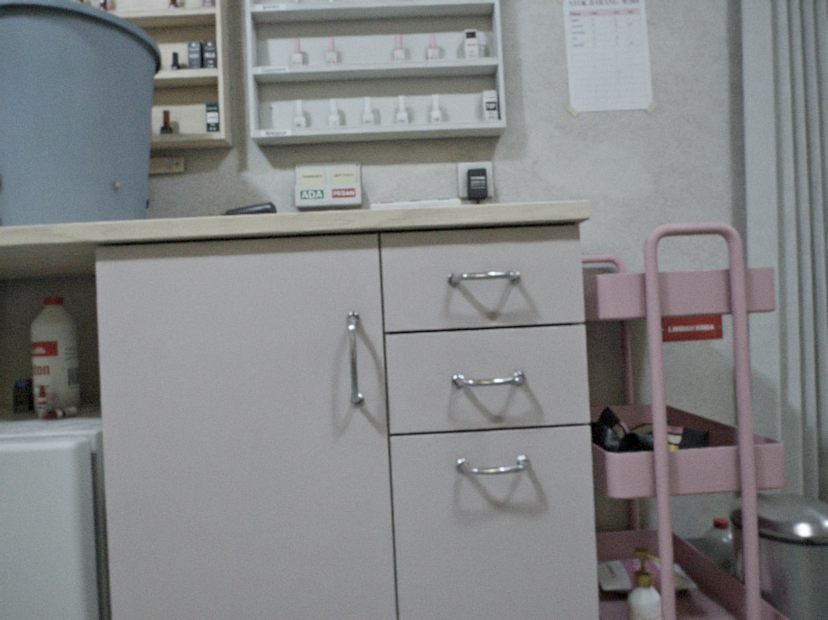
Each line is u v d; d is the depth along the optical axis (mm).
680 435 1002
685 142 1345
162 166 1303
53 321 1111
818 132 1267
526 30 1341
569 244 857
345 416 845
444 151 1331
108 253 841
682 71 1348
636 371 1332
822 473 1295
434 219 833
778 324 1253
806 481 1298
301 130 1260
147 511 835
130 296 841
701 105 1348
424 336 850
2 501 813
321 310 847
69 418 1019
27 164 904
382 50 1321
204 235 825
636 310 870
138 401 838
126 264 841
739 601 1016
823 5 1268
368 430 845
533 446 850
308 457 842
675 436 1009
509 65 1338
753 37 1276
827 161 1282
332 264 848
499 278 812
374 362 847
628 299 870
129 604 832
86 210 940
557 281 856
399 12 1299
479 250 854
